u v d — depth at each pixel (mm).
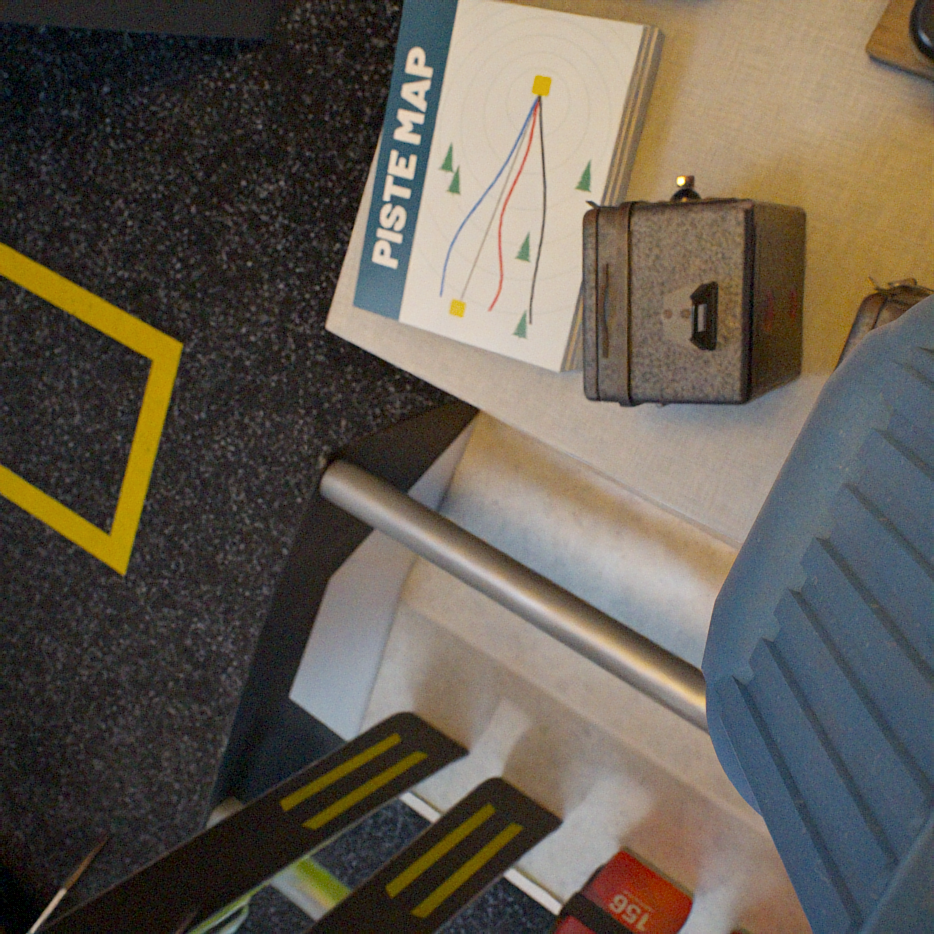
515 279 428
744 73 394
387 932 998
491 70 419
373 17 1405
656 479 433
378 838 1615
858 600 86
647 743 1202
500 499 1266
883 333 97
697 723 901
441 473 1262
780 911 1169
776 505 102
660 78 408
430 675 1338
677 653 1183
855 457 93
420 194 442
